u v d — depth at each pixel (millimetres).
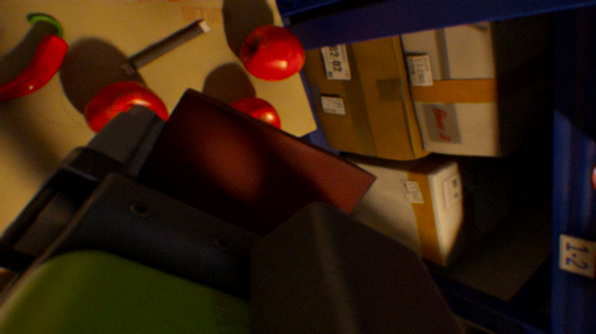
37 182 355
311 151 129
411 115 668
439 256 819
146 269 59
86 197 78
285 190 131
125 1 367
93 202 63
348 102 752
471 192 815
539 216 1076
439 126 638
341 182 135
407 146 705
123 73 380
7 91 314
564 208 505
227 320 60
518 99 576
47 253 61
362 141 786
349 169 134
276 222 134
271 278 65
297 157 129
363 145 790
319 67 757
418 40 579
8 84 315
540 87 611
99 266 53
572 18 386
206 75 432
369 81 682
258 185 128
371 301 53
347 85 728
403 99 653
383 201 866
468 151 635
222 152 122
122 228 63
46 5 331
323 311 51
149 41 388
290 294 58
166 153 119
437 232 787
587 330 588
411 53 602
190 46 414
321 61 743
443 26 333
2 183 340
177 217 74
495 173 867
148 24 384
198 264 67
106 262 55
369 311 50
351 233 68
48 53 322
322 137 873
